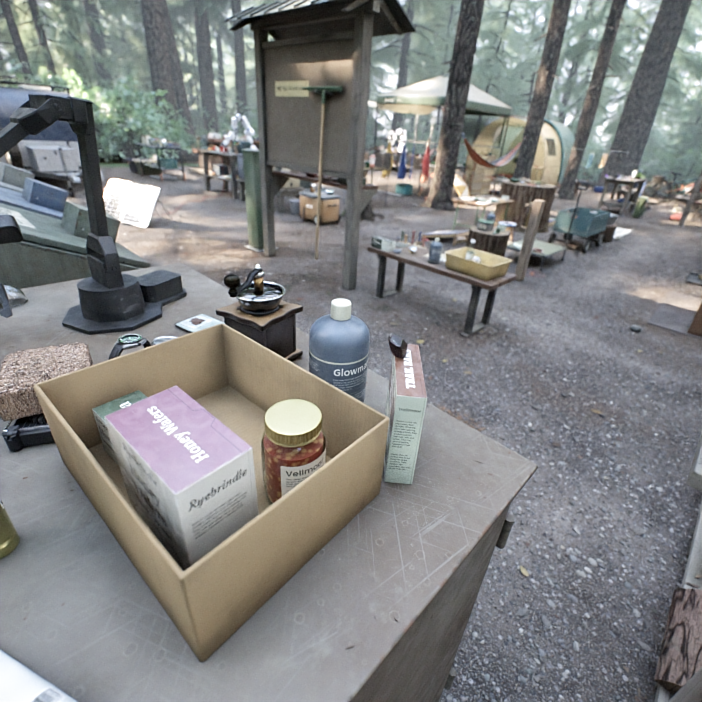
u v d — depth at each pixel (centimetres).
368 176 1341.1
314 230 598.7
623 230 771.0
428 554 47.1
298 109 365.3
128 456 37.5
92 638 37.3
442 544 48.3
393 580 44.1
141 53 2172.9
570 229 583.2
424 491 55.3
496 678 117.3
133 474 38.6
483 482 57.5
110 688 34.2
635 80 1274.3
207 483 33.5
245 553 35.1
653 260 577.5
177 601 33.4
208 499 34.2
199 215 638.5
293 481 47.1
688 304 415.9
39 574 42.1
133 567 43.4
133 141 1272.5
